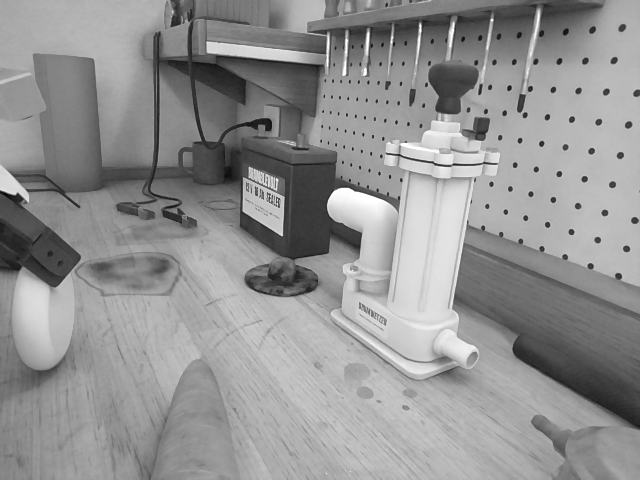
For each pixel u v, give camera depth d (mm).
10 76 287
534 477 318
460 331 512
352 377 414
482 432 358
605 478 219
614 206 407
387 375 422
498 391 410
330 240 790
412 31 603
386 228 466
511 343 494
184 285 577
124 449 317
